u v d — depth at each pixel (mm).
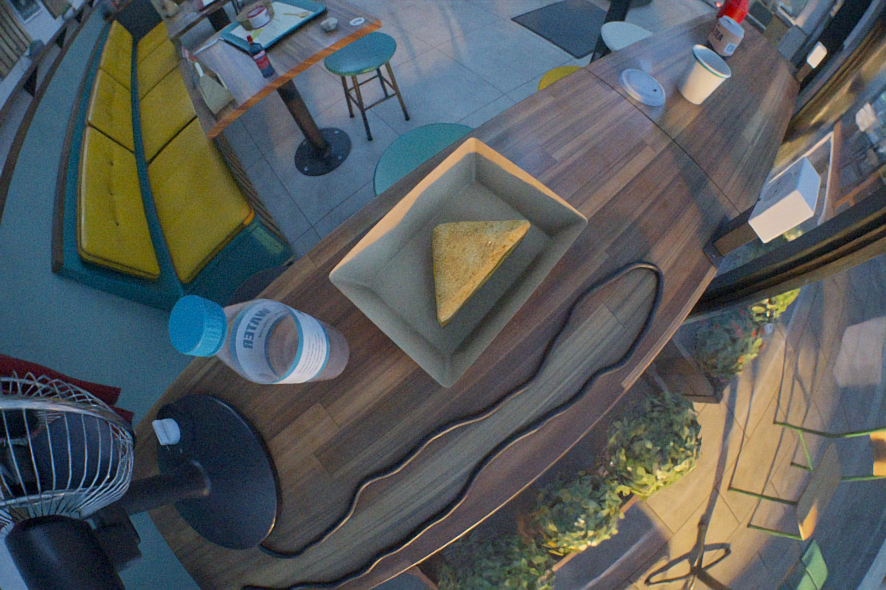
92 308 544
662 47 473
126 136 924
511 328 346
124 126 931
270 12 815
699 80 380
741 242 314
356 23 788
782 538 887
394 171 730
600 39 1384
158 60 1334
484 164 368
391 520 297
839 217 223
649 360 332
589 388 321
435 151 742
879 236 151
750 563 884
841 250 219
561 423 319
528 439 316
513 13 1825
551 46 1716
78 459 119
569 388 328
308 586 264
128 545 117
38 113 388
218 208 956
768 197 248
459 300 314
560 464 837
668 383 1038
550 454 311
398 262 366
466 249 326
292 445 318
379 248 347
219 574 264
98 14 935
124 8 1148
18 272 287
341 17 806
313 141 1397
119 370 547
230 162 1180
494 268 330
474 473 304
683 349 862
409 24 1802
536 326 346
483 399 328
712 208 378
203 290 1004
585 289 354
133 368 605
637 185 386
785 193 209
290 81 1047
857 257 197
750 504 1005
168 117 1121
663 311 345
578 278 357
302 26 808
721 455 1102
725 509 1021
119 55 1108
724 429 1134
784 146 801
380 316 323
